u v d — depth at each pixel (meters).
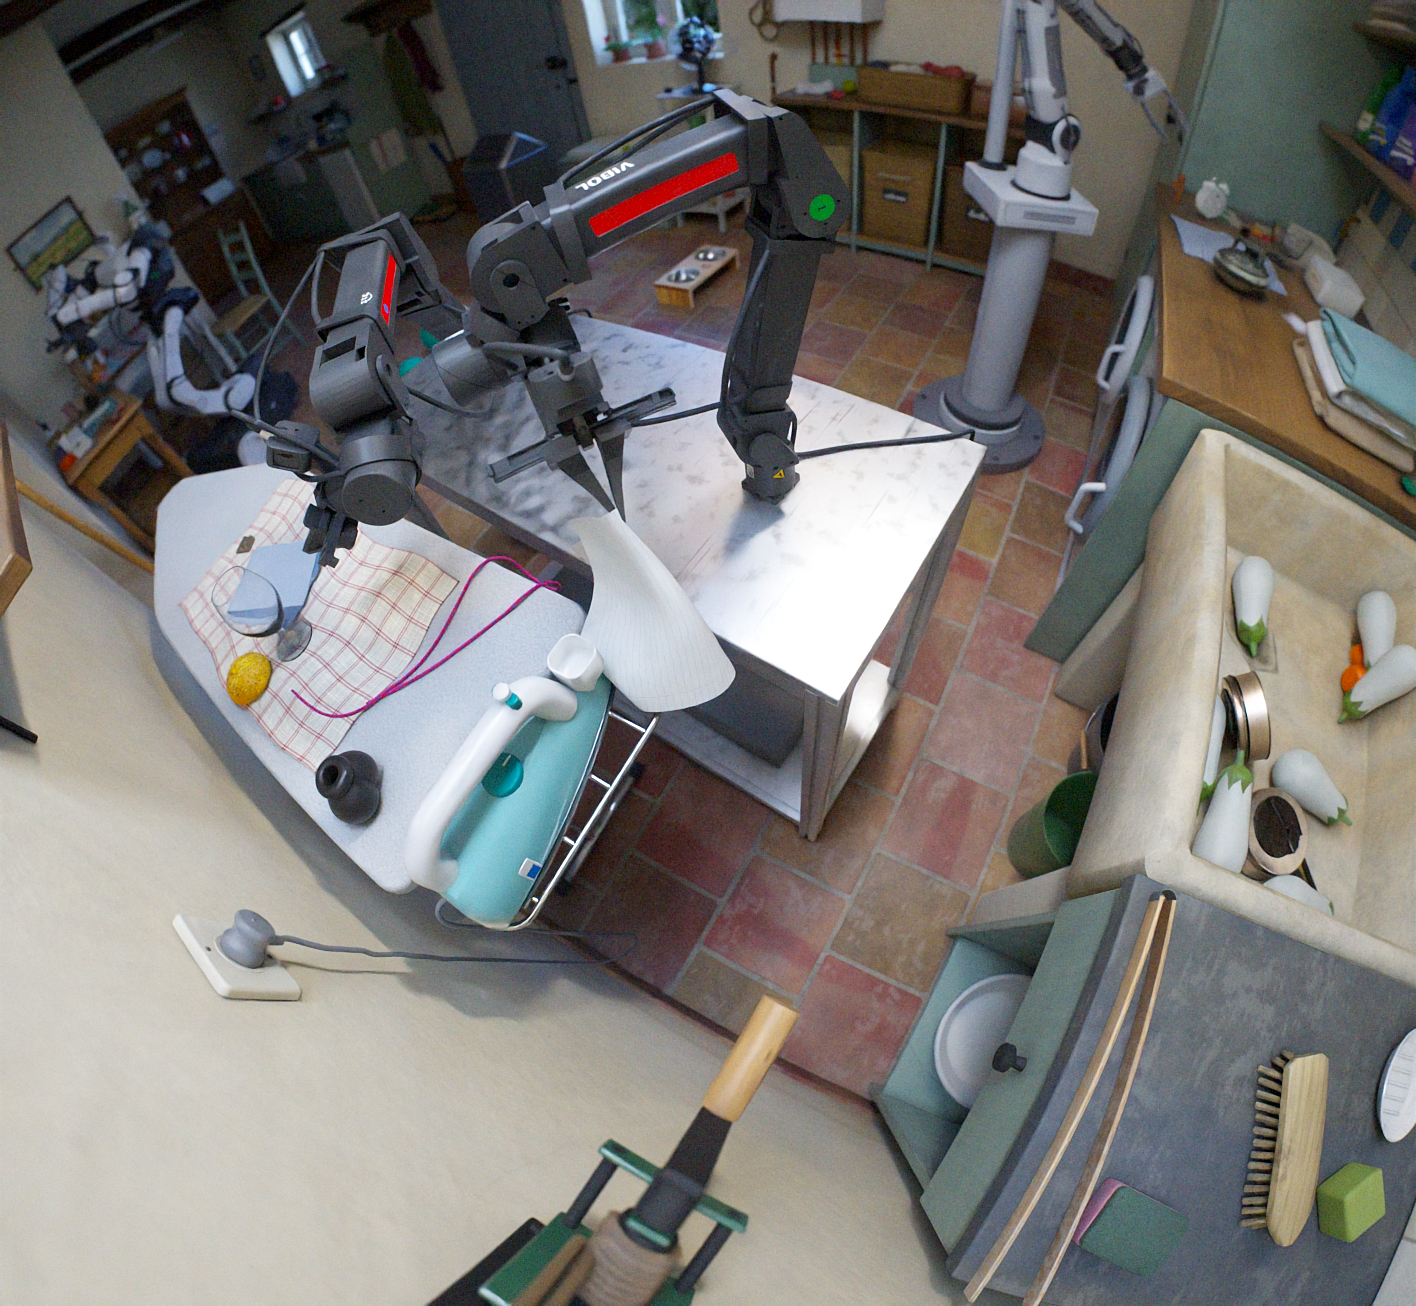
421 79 2.692
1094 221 1.151
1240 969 0.401
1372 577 0.694
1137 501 0.977
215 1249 0.104
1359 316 0.895
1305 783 0.593
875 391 2.079
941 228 2.322
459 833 0.481
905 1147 0.668
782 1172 0.519
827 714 0.636
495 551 1.861
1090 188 1.989
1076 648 1.389
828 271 2.559
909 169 2.123
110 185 1.555
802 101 2.011
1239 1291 0.232
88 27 1.075
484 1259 0.190
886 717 1.480
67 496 1.291
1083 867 0.650
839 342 2.247
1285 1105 0.297
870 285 2.470
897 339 2.238
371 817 0.551
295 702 0.625
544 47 2.377
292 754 0.591
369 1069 0.319
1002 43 0.944
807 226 0.418
